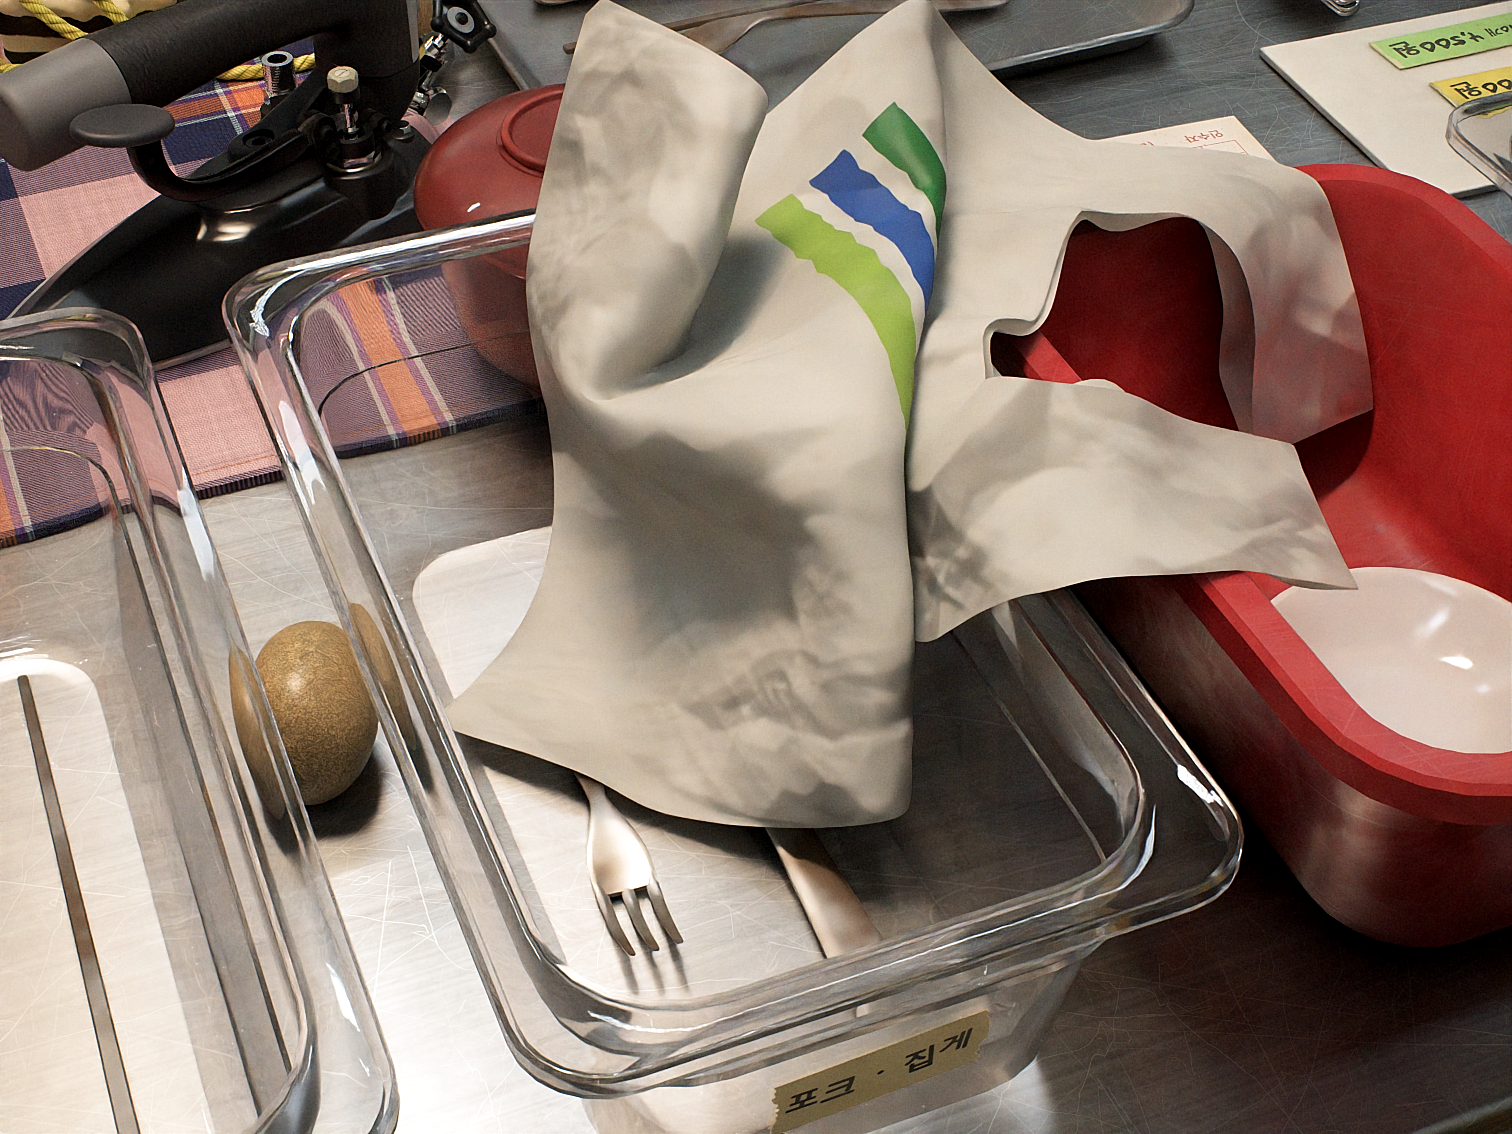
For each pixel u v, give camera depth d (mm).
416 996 614
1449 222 717
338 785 650
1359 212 738
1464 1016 609
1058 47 964
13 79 757
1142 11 1020
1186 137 946
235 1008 611
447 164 762
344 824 660
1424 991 616
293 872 647
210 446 785
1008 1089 592
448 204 750
